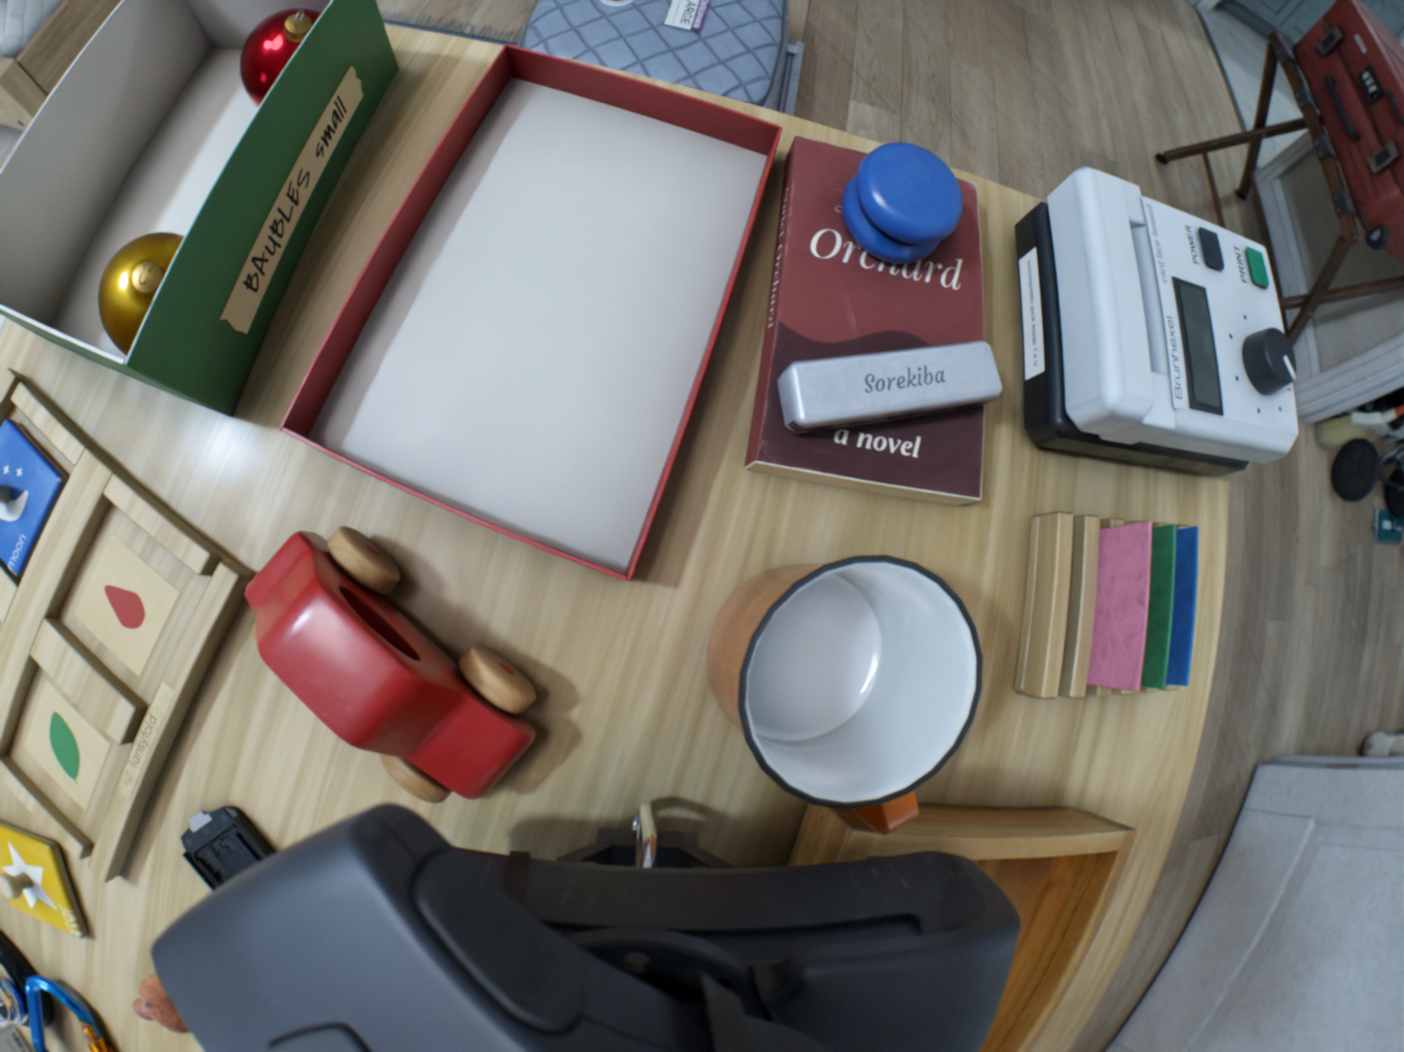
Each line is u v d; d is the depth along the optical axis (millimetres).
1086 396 229
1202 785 721
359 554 219
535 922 66
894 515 265
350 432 266
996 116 1351
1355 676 755
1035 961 146
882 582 215
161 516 231
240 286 255
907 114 1328
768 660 236
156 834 180
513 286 299
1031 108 1374
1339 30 699
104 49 270
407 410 272
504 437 270
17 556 212
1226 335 233
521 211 316
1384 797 303
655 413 278
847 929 106
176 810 188
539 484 262
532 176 325
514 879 128
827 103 1322
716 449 275
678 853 170
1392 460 821
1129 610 206
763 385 272
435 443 267
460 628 238
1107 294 235
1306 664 801
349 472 262
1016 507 267
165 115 336
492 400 276
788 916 113
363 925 52
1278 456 218
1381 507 950
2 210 229
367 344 283
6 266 238
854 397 243
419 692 181
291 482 258
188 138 330
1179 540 219
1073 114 1383
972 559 257
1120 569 220
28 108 886
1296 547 928
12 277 244
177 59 332
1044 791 208
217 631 219
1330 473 1000
